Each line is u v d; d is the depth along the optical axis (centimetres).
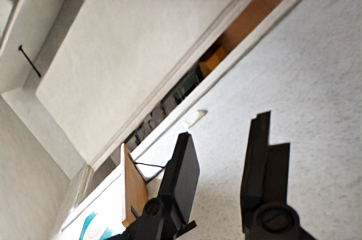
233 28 205.7
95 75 160.9
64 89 169.6
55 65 160.7
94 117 179.1
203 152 61.3
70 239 116.3
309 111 40.6
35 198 175.7
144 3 134.1
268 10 152.2
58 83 167.6
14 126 195.3
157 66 152.3
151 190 73.5
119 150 433.3
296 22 61.0
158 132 97.2
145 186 76.1
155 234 8.8
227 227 40.5
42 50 174.0
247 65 69.5
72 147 220.2
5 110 194.2
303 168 35.2
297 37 56.7
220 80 79.3
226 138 56.4
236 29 201.7
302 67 48.8
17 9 108.3
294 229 5.5
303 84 45.6
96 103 172.4
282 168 6.9
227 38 225.7
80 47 152.0
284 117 44.6
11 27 113.0
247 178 6.9
